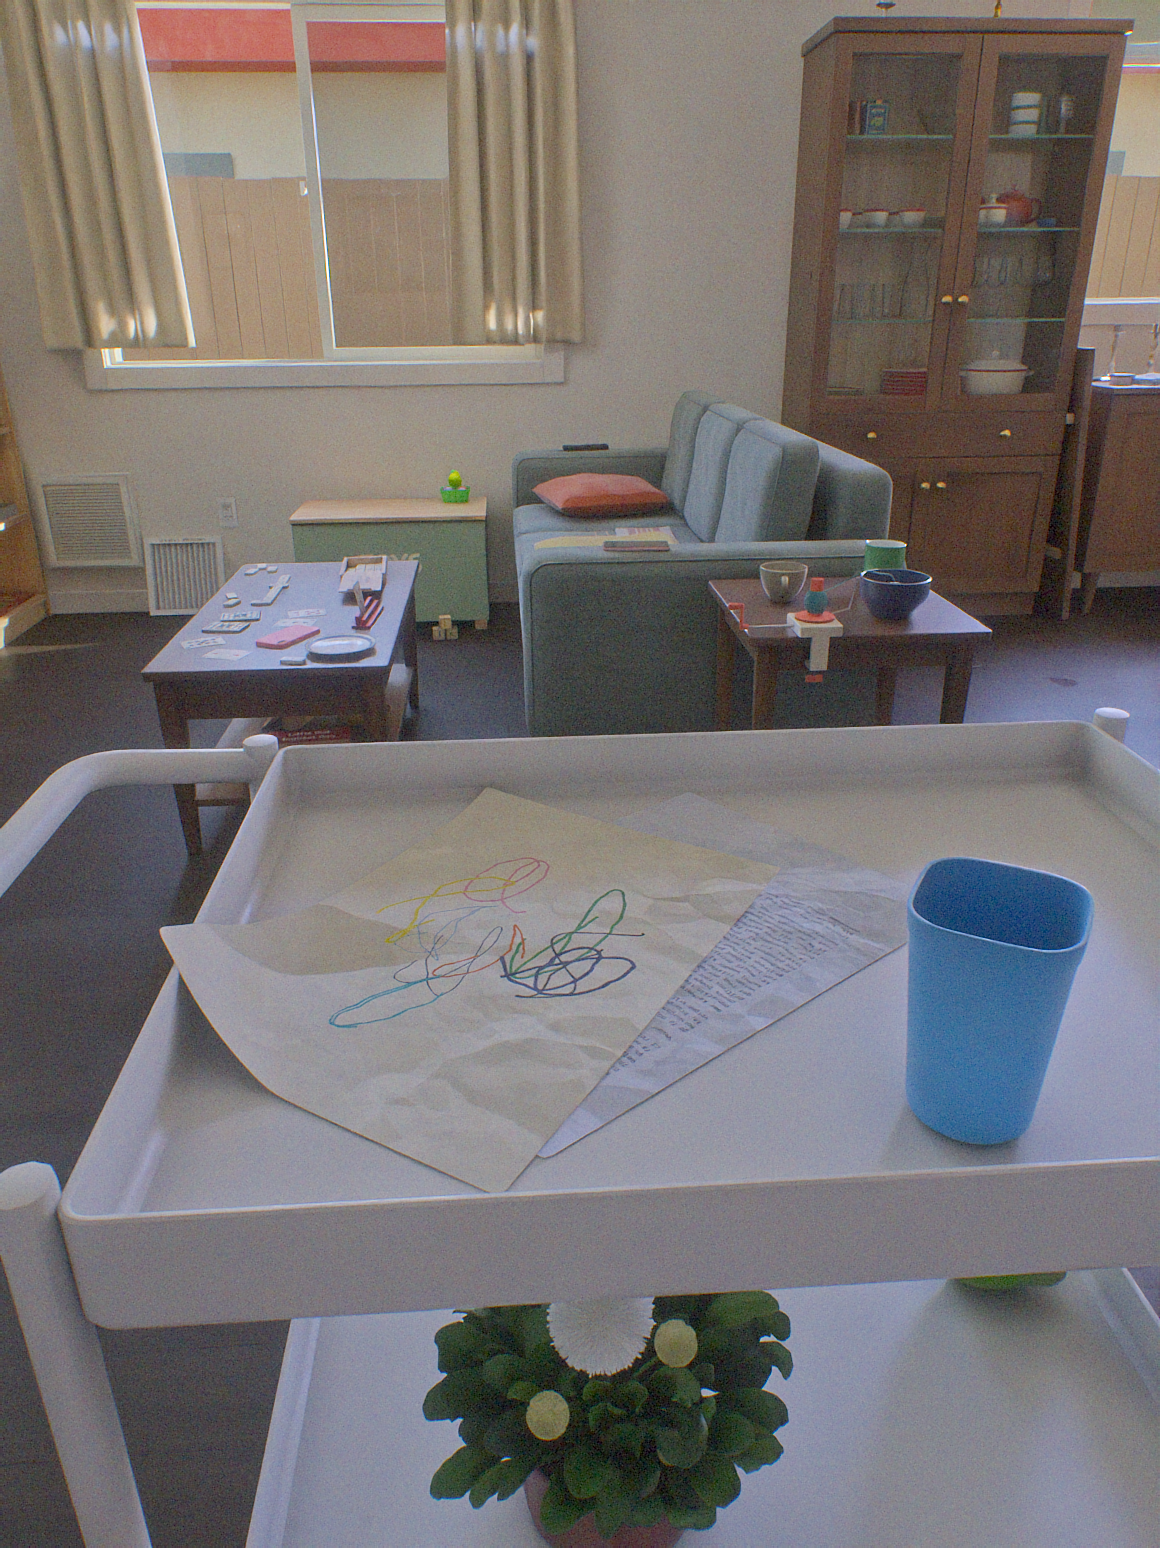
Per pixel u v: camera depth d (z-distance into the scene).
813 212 3.675
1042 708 3.226
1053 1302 0.762
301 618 2.587
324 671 2.243
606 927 0.589
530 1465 0.577
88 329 3.892
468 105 3.632
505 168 3.750
